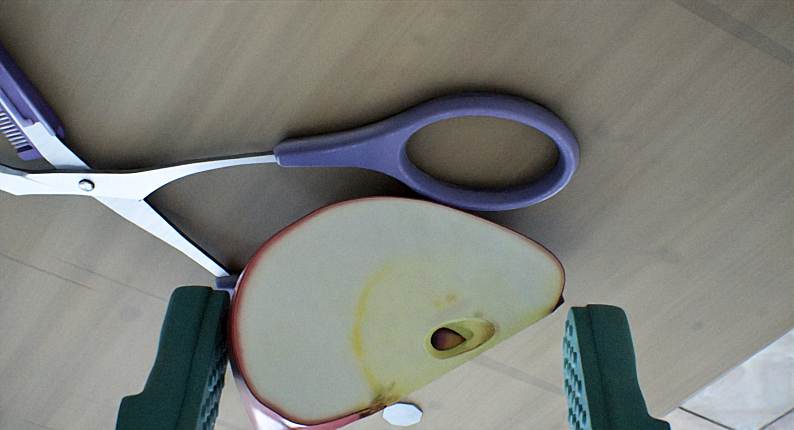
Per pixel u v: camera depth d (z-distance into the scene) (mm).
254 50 224
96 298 279
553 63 224
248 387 229
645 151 239
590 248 260
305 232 234
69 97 234
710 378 293
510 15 216
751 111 231
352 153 235
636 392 227
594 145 239
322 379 233
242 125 238
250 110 235
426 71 226
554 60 224
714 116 232
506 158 242
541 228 256
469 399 303
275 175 248
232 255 266
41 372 301
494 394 301
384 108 234
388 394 237
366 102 233
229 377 299
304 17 218
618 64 224
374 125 233
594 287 270
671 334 281
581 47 221
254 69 228
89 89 233
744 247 259
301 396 232
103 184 246
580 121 234
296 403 231
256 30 221
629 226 255
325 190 250
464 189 246
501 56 223
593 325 242
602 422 220
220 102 234
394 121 231
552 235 258
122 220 259
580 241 259
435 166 244
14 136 241
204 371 227
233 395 305
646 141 237
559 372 293
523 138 238
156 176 244
